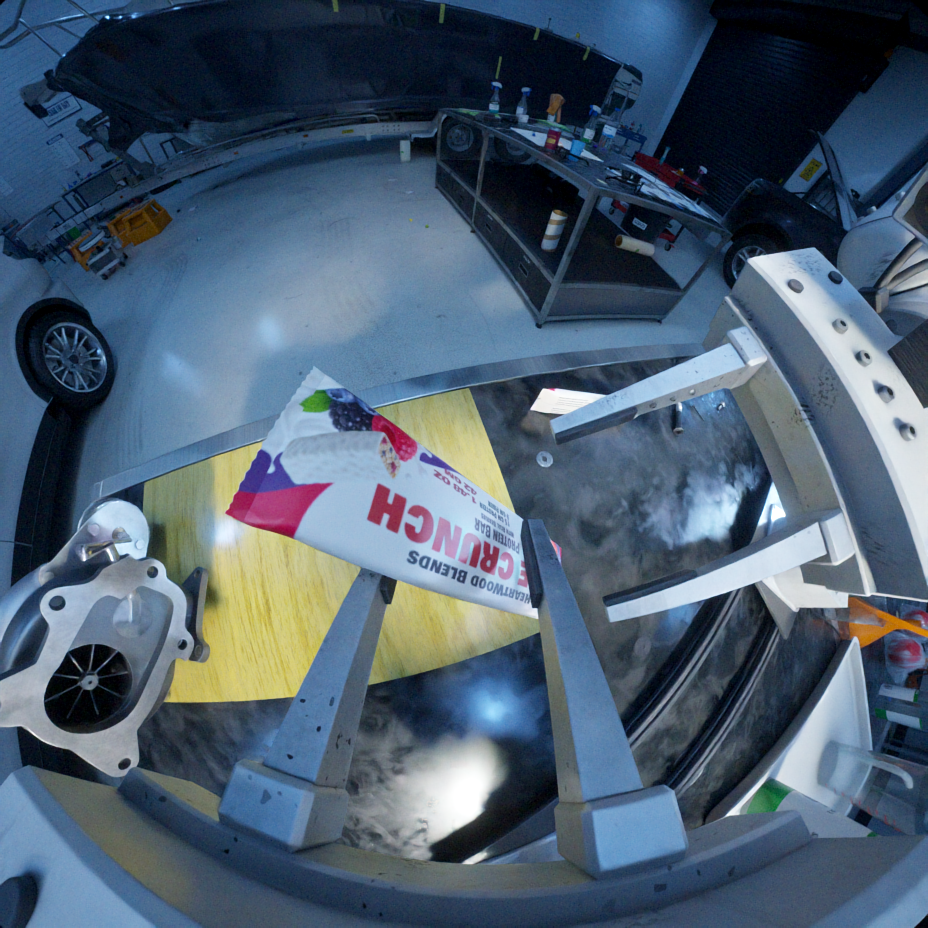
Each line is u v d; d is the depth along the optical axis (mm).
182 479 256
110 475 963
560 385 343
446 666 227
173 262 1638
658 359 391
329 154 2775
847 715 176
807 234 1180
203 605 199
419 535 72
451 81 1671
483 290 1570
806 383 56
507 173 1849
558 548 139
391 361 1321
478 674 226
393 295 1495
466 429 307
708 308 1944
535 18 1896
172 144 2245
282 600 230
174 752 146
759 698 211
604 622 249
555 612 63
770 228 1614
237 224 1859
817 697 189
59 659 63
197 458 268
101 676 91
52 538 765
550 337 1476
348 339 1353
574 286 1231
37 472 603
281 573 239
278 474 53
